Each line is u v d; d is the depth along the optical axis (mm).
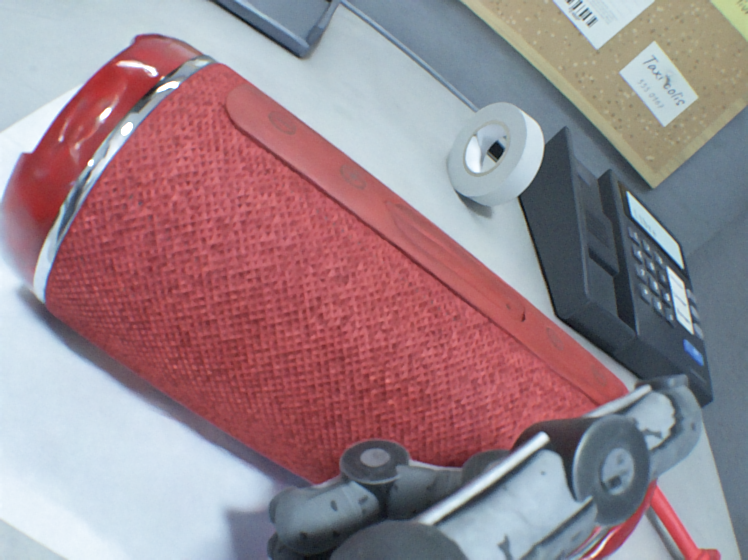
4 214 98
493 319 124
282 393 110
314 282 107
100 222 96
